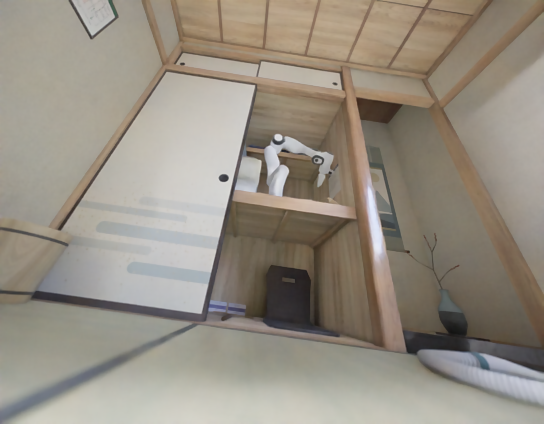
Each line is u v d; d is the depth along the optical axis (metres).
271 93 1.705
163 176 1.127
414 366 0.547
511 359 0.814
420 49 1.727
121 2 1.147
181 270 0.890
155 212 1.016
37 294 0.799
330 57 1.866
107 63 1.114
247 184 1.365
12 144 0.749
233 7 1.637
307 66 1.846
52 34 0.826
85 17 0.942
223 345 0.472
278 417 0.196
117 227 0.961
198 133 1.316
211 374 0.281
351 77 1.797
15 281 0.623
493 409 0.303
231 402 0.212
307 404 0.232
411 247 1.638
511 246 1.078
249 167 1.461
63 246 0.752
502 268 1.128
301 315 1.371
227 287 1.713
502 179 1.193
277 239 1.951
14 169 0.767
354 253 1.185
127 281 0.850
